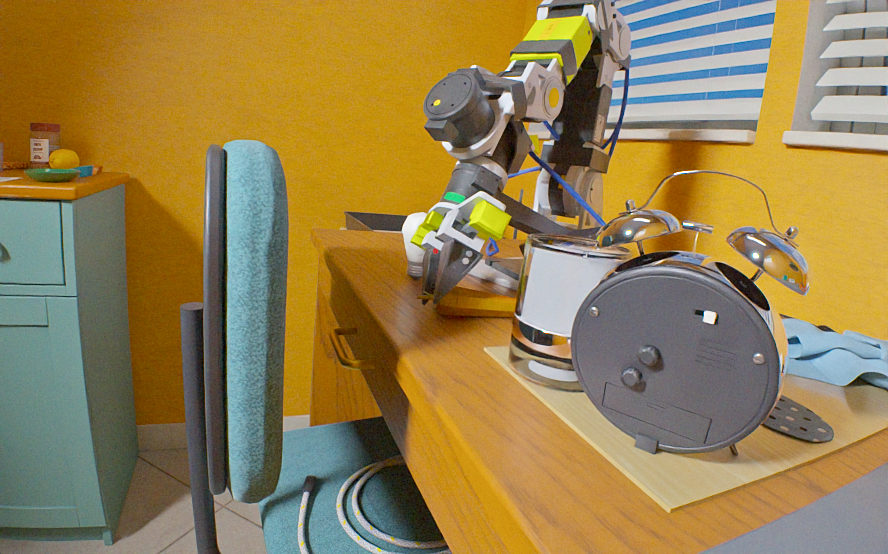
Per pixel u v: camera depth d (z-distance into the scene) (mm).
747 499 227
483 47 1374
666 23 973
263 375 298
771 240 214
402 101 1328
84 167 886
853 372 382
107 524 931
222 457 307
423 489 353
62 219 757
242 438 302
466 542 283
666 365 242
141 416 1273
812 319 645
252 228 278
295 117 1235
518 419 288
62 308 790
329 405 975
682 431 246
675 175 250
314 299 1379
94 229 887
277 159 311
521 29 1403
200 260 1236
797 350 458
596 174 617
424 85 1339
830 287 622
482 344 405
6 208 717
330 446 691
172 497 1131
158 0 1044
